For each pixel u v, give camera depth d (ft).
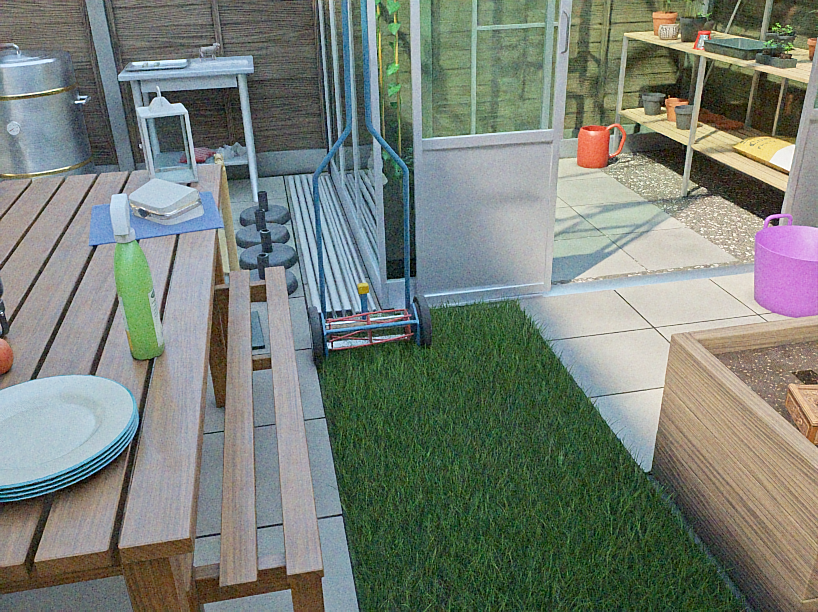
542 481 6.822
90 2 13.773
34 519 3.099
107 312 4.806
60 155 13.039
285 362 6.050
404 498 6.662
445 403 7.892
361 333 9.539
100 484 3.287
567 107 16.602
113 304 4.932
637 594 5.639
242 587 4.022
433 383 8.168
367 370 8.410
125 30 14.234
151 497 3.201
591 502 6.468
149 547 2.971
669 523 6.367
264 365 8.018
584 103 16.641
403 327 9.275
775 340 6.372
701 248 11.704
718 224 12.628
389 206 11.927
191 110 15.098
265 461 7.264
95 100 14.666
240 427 5.266
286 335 6.458
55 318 4.750
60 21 13.954
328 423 7.805
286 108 15.438
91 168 13.778
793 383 5.868
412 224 10.986
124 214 3.890
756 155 12.308
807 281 9.251
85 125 13.671
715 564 6.002
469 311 9.466
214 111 15.190
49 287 5.180
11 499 3.112
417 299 8.845
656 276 10.802
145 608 3.274
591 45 16.104
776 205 13.390
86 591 5.873
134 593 3.226
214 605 5.713
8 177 12.876
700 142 13.624
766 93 14.753
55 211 6.640
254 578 4.024
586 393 8.167
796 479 4.912
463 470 7.065
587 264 11.273
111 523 3.065
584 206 13.608
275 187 15.158
